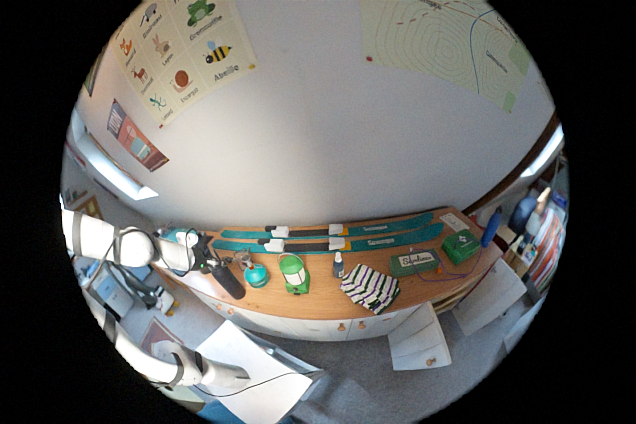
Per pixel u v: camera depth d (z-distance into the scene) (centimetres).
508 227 66.0
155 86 12.8
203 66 14.8
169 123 23.0
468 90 15.4
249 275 49.4
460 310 42.4
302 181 50.9
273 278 56.1
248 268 51.7
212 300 49.0
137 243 10.8
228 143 33.4
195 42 9.8
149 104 15.5
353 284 47.0
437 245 54.3
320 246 70.7
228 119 27.0
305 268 60.8
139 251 10.7
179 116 22.5
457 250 40.0
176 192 56.0
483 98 14.6
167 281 88.3
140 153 27.2
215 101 22.3
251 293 47.9
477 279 39.1
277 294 48.1
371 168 44.8
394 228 75.0
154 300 57.8
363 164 43.1
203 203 67.8
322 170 45.6
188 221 108.6
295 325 46.3
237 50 14.3
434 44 10.5
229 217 87.5
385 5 7.3
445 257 45.8
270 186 53.4
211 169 42.3
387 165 43.3
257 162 41.1
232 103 23.7
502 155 28.8
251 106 25.2
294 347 63.1
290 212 77.3
